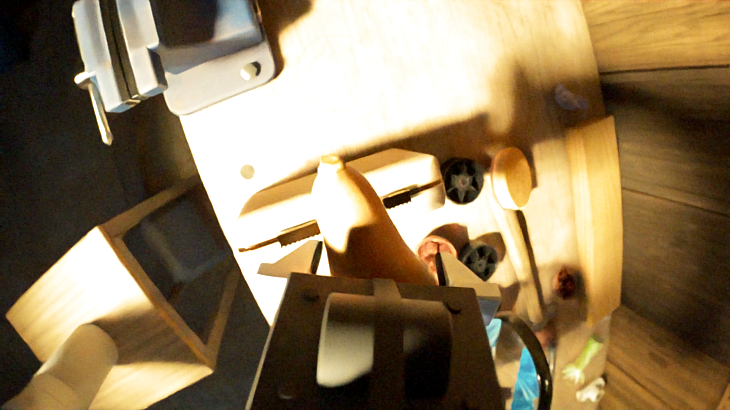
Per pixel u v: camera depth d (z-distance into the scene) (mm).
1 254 963
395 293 109
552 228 491
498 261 446
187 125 339
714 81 261
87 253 393
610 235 483
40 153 953
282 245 268
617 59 407
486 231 459
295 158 377
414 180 295
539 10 404
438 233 441
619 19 368
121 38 199
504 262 480
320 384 87
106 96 207
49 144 959
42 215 1004
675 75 317
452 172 420
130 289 422
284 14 336
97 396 439
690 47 277
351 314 95
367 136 391
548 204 478
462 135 418
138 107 1040
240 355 1354
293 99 362
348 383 87
